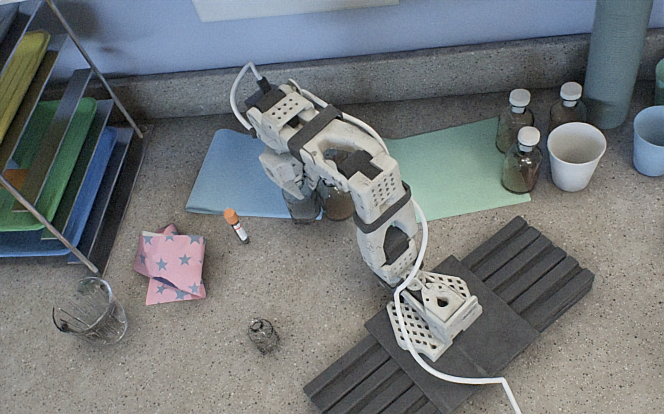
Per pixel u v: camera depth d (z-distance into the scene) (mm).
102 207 1009
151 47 1033
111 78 1102
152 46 1031
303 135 651
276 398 801
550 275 778
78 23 1005
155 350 876
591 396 727
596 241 836
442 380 725
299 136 651
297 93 682
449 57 966
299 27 971
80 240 979
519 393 745
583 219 858
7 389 888
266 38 995
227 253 945
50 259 1009
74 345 907
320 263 902
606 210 859
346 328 836
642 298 780
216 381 831
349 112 1061
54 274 989
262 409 797
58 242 981
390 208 635
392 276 716
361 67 998
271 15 956
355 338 826
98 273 969
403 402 726
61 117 937
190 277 890
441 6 917
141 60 1060
